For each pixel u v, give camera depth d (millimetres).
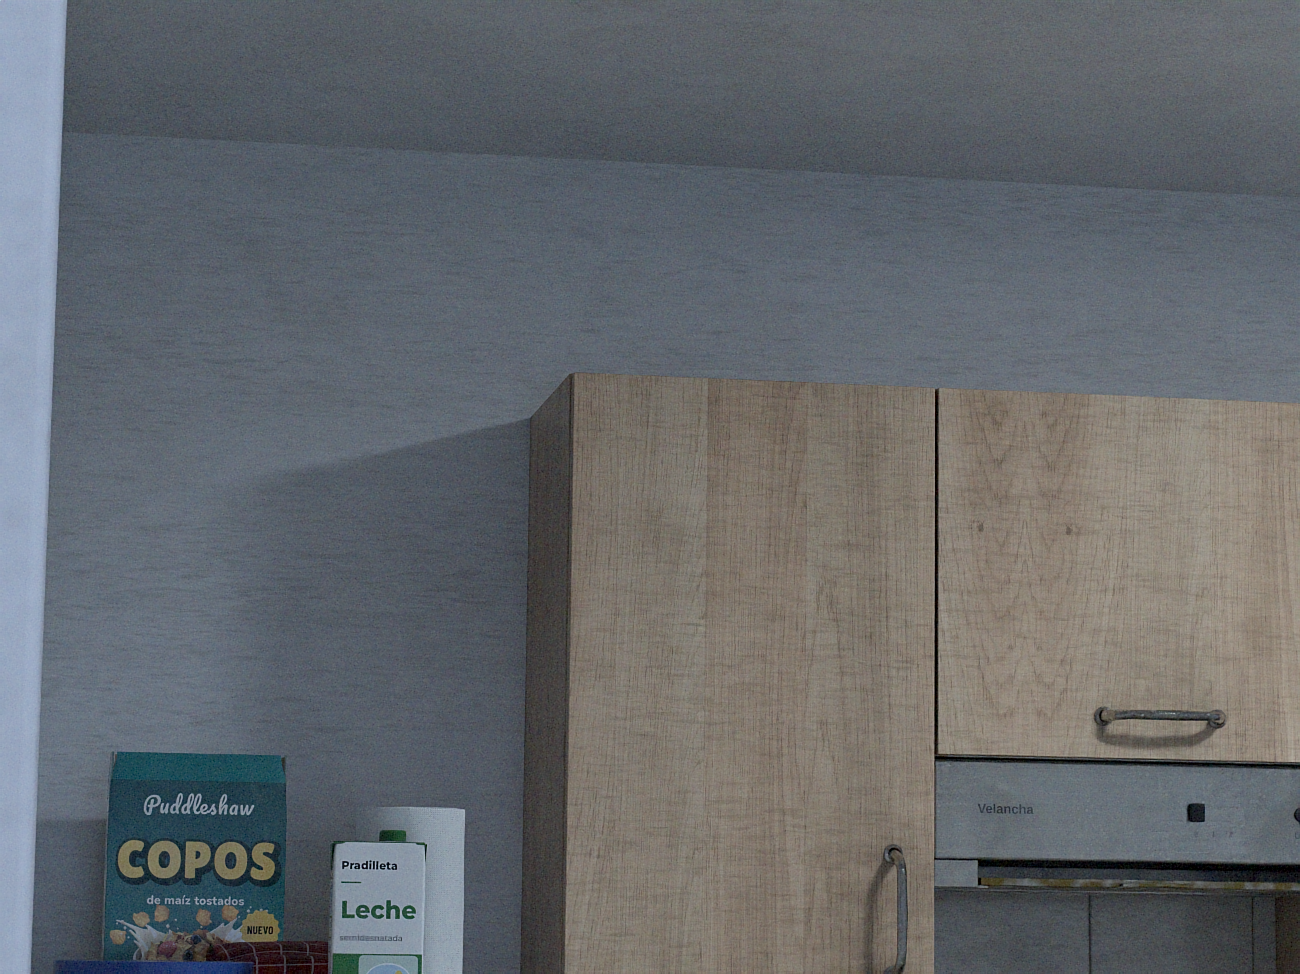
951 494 3554
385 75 3508
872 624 3520
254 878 3524
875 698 3510
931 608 3533
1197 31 3299
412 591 3773
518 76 3505
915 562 3537
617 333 3853
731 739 3478
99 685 3699
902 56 3406
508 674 3779
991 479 3564
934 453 3557
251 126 3737
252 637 3735
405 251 3823
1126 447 3594
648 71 3478
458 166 3847
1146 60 3409
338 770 3732
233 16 3290
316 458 3774
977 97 3567
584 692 3458
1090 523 3576
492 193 3850
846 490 3534
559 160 3869
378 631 3760
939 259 3932
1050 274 3954
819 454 3534
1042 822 3547
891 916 3482
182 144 3795
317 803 3723
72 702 3692
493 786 3760
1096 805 3560
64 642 3699
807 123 3690
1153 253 3979
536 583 3718
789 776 3483
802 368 3886
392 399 3798
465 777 3756
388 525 3778
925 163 3872
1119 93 3542
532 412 3824
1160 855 3565
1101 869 3789
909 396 3560
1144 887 3556
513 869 3751
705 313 3875
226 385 3767
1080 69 3447
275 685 3733
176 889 3506
